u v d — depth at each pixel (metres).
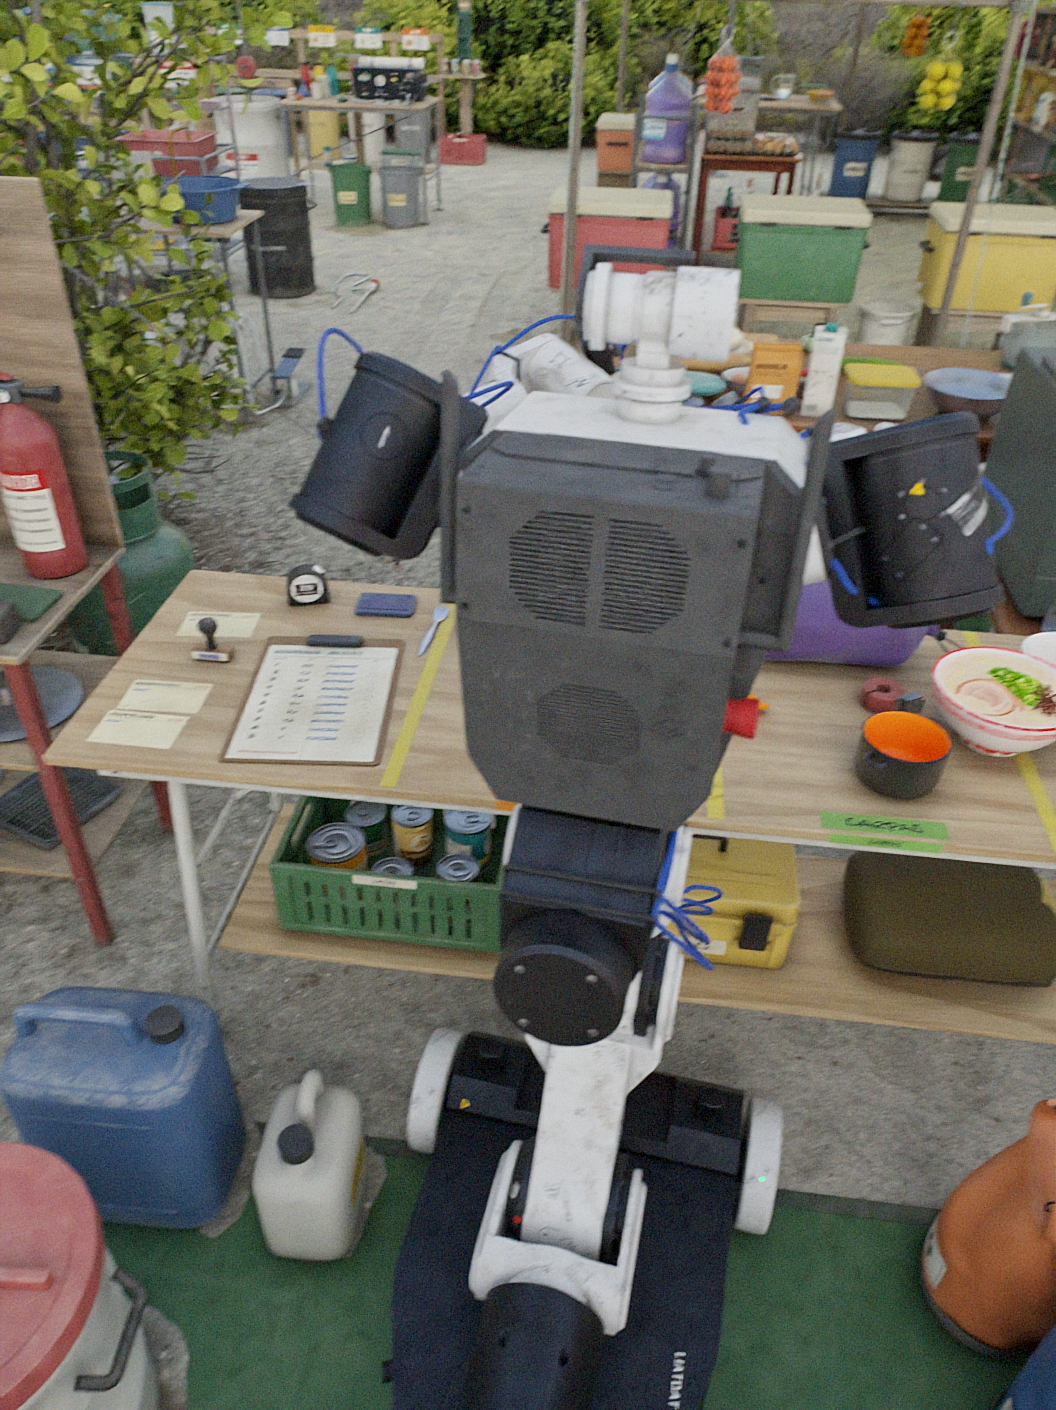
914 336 5.635
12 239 1.677
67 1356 1.140
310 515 0.845
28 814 2.144
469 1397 1.194
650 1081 1.674
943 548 0.763
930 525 0.762
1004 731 1.436
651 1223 1.510
